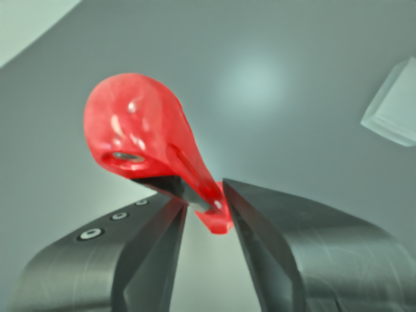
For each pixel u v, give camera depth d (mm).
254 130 244
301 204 54
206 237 215
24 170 222
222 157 235
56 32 259
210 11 277
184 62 260
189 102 248
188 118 244
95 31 262
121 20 268
